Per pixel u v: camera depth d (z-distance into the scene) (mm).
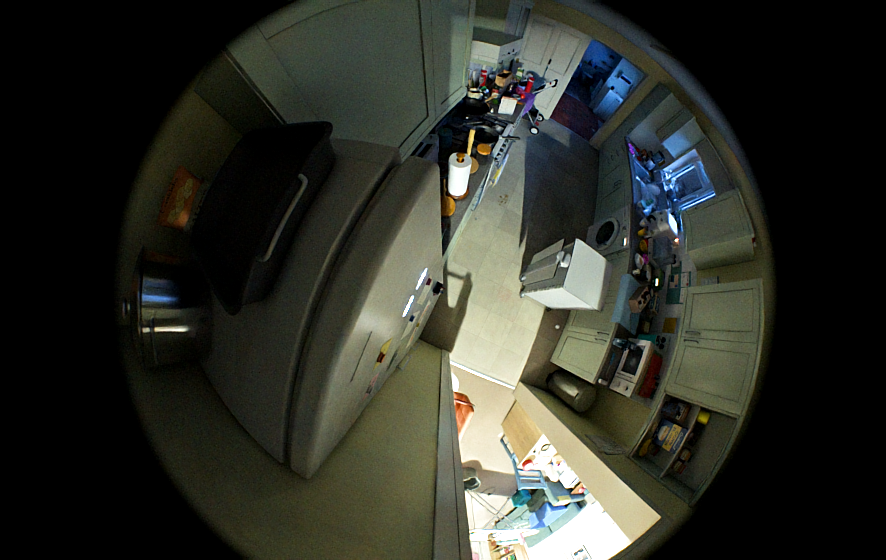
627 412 984
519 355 2017
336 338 198
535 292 1690
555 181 2136
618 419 1036
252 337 193
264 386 189
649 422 588
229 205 203
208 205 156
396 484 302
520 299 2049
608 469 466
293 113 173
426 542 153
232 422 173
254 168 207
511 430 1710
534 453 1196
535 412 1421
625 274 1195
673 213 967
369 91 290
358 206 205
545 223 2099
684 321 615
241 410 184
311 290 197
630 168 1235
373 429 473
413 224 241
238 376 188
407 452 438
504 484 1904
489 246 2078
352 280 201
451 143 1160
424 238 332
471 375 2005
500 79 1043
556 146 2179
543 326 2035
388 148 207
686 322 593
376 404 612
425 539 161
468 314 2040
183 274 120
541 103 1918
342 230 202
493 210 2102
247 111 111
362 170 205
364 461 334
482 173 1183
